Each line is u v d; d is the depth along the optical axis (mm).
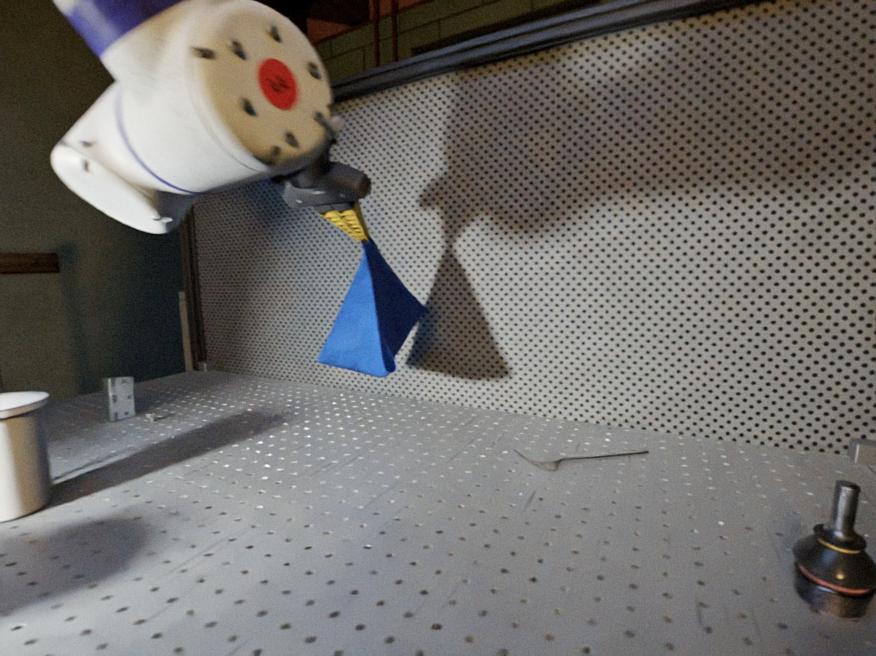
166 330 1895
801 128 518
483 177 723
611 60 609
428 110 754
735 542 377
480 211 734
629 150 615
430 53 707
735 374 589
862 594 276
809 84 508
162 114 249
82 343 1605
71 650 273
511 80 680
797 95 515
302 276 946
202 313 1132
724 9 538
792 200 533
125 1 214
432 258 789
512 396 751
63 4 218
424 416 745
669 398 633
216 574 353
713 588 323
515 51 660
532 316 715
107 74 1624
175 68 227
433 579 346
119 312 1719
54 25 1456
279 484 510
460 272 766
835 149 505
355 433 672
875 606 292
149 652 274
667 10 546
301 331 969
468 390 790
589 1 1487
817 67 502
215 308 1106
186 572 355
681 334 615
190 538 403
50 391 1518
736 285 575
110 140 303
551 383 715
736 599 310
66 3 216
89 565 361
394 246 824
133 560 369
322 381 959
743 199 558
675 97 579
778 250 547
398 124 786
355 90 789
